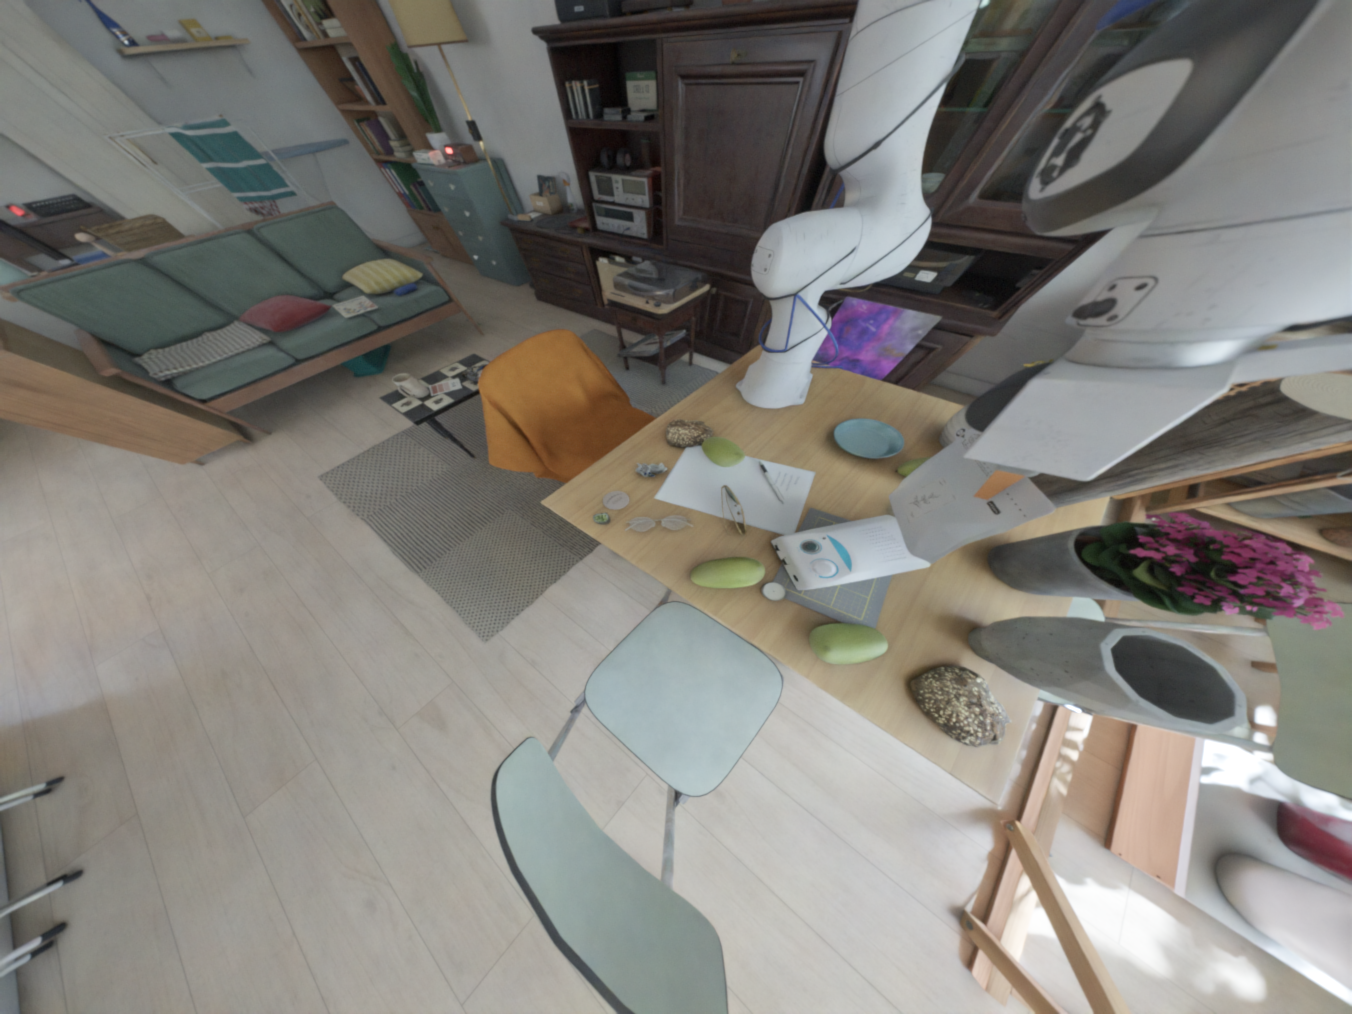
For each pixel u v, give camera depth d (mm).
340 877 826
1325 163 100
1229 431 329
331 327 1694
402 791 914
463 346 2218
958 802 837
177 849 874
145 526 1501
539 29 1111
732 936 737
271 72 2219
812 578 436
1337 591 1059
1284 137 104
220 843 875
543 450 968
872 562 415
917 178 348
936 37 263
